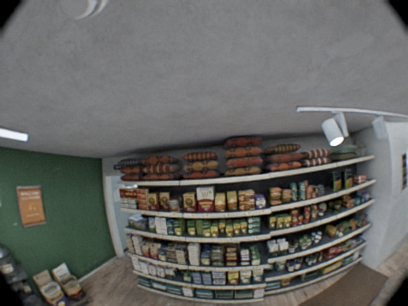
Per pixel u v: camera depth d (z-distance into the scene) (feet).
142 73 1.246
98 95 1.421
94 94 1.369
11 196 1.615
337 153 4.213
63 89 1.017
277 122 3.415
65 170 5.108
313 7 0.414
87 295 2.550
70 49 0.589
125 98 1.676
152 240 5.809
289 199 4.544
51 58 0.540
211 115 2.749
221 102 2.183
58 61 0.623
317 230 4.903
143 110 2.169
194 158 4.863
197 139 4.998
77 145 3.761
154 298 4.044
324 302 1.515
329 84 1.384
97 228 6.478
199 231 4.893
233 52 1.075
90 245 5.435
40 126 1.593
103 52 0.799
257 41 0.910
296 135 5.413
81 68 0.863
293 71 1.277
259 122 3.382
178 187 6.589
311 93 1.744
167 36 0.831
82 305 1.895
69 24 0.373
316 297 1.929
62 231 3.945
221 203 4.672
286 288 3.562
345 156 3.934
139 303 3.479
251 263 4.008
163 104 2.065
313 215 4.043
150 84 1.479
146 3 0.492
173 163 5.701
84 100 1.418
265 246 5.057
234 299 3.713
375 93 1.154
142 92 1.621
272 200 4.620
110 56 0.877
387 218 1.979
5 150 1.564
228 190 6.130
